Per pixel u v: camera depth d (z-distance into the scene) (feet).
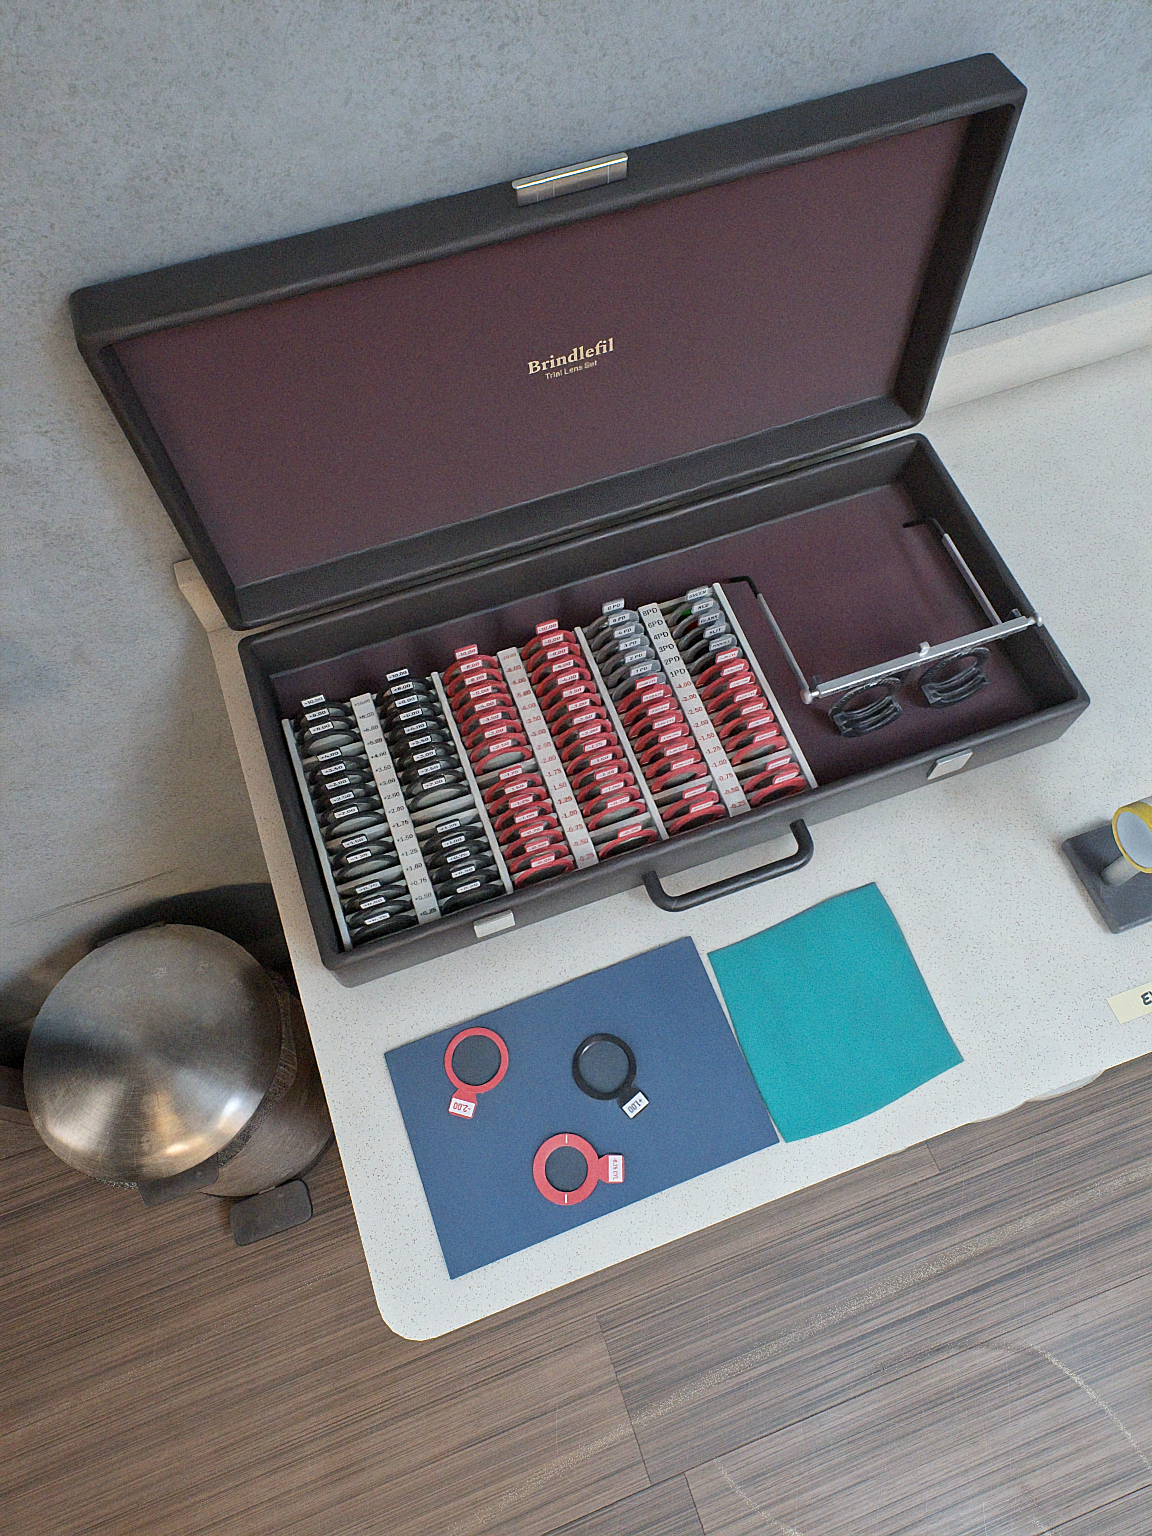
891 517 2.646
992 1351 4.265
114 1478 4.122
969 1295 4.344
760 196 2.016
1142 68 2.172
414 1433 4.167
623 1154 2.078
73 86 1.530
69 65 1.506
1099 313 2.697
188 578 2.396
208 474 2.105
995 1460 4.122
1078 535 2.661
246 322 1.869
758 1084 2.134
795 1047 2.165
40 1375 4.260
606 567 2.570
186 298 1.721
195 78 1.573
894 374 2.544
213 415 1.999
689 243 2.046
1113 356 2.886
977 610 2.535
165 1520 4.068
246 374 1.952
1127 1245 4.415
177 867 3.766
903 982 2.215
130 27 1.492
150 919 4.070
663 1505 4.070
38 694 2.669
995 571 2.425
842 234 2.154
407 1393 4.220
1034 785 2.393
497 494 2.418
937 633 2.512
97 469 2.124
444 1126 2.101
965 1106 2.119
